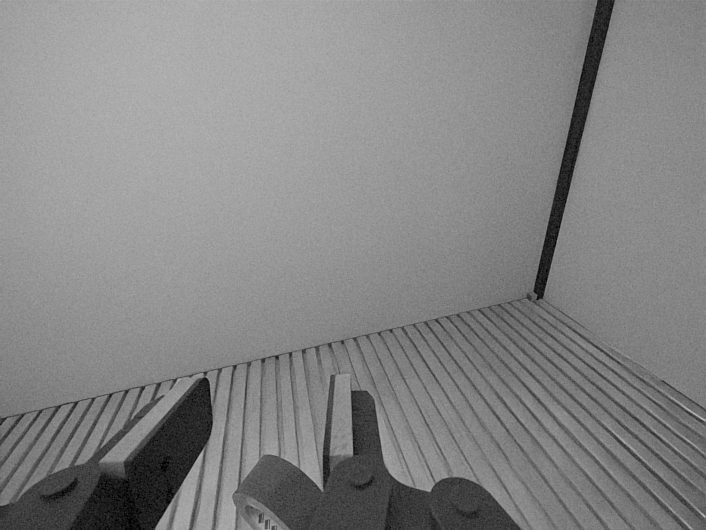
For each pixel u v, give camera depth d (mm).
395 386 625
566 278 769
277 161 549
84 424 593
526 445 504
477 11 531
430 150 613
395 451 509
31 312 549
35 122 444
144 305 596
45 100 437
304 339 727
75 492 57
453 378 635
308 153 557
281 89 505
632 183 589
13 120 437
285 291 662
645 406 551
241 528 429
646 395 575
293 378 676
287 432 551
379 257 686
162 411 82
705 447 483
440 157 625
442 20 523
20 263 513
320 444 540
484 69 575
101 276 554
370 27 501
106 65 438
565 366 642
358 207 625
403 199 643
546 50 590
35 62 419
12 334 556
